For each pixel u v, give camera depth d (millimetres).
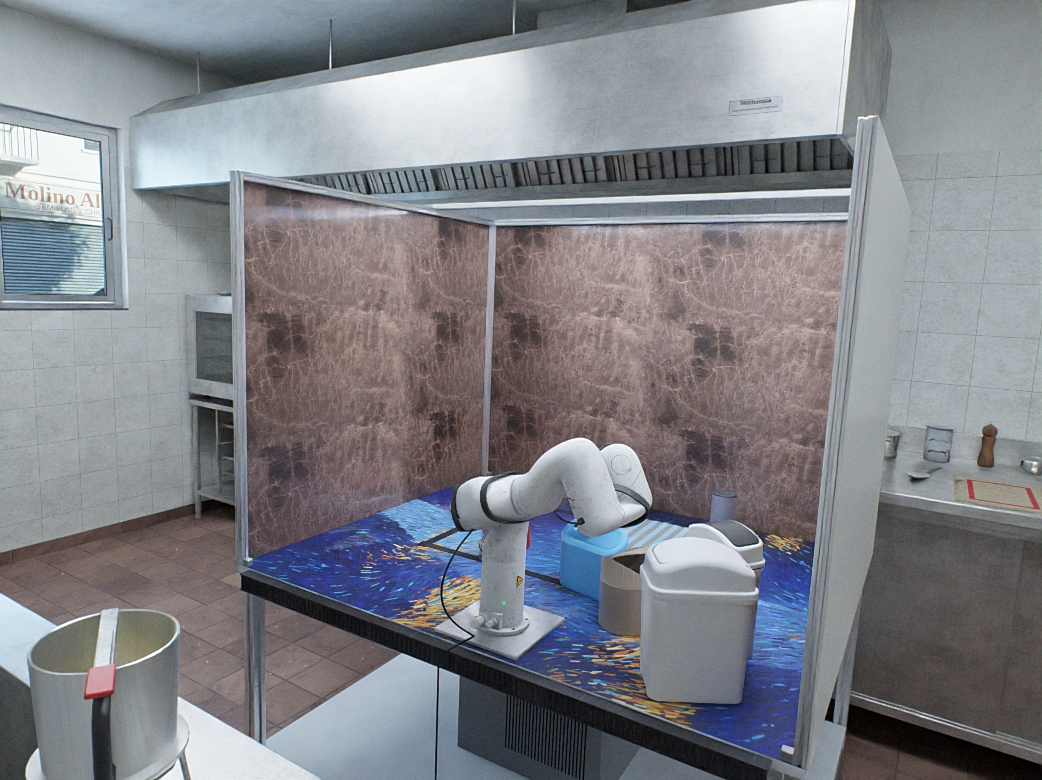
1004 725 2166
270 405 1847
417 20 3296
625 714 1232
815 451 2122
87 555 3734
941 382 2783
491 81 2581
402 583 1731
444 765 1866
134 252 3966
